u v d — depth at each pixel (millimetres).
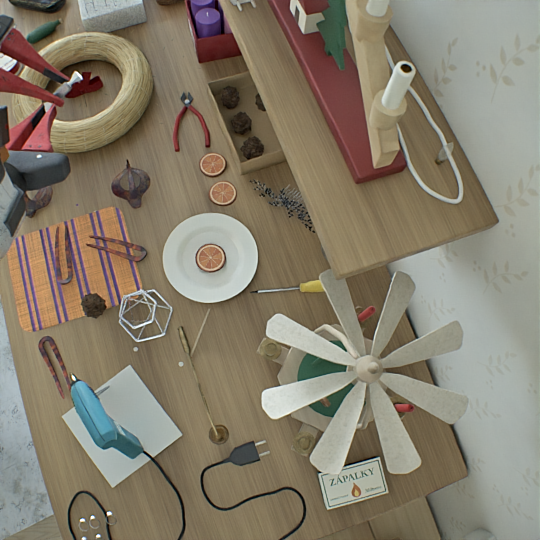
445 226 499
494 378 616
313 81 527
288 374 777
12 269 832
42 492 861
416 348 564
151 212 876
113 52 921
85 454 747
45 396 771
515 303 522
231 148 893
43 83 917
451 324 567
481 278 580
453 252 630
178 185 894
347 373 557
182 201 885
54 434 753
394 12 562
